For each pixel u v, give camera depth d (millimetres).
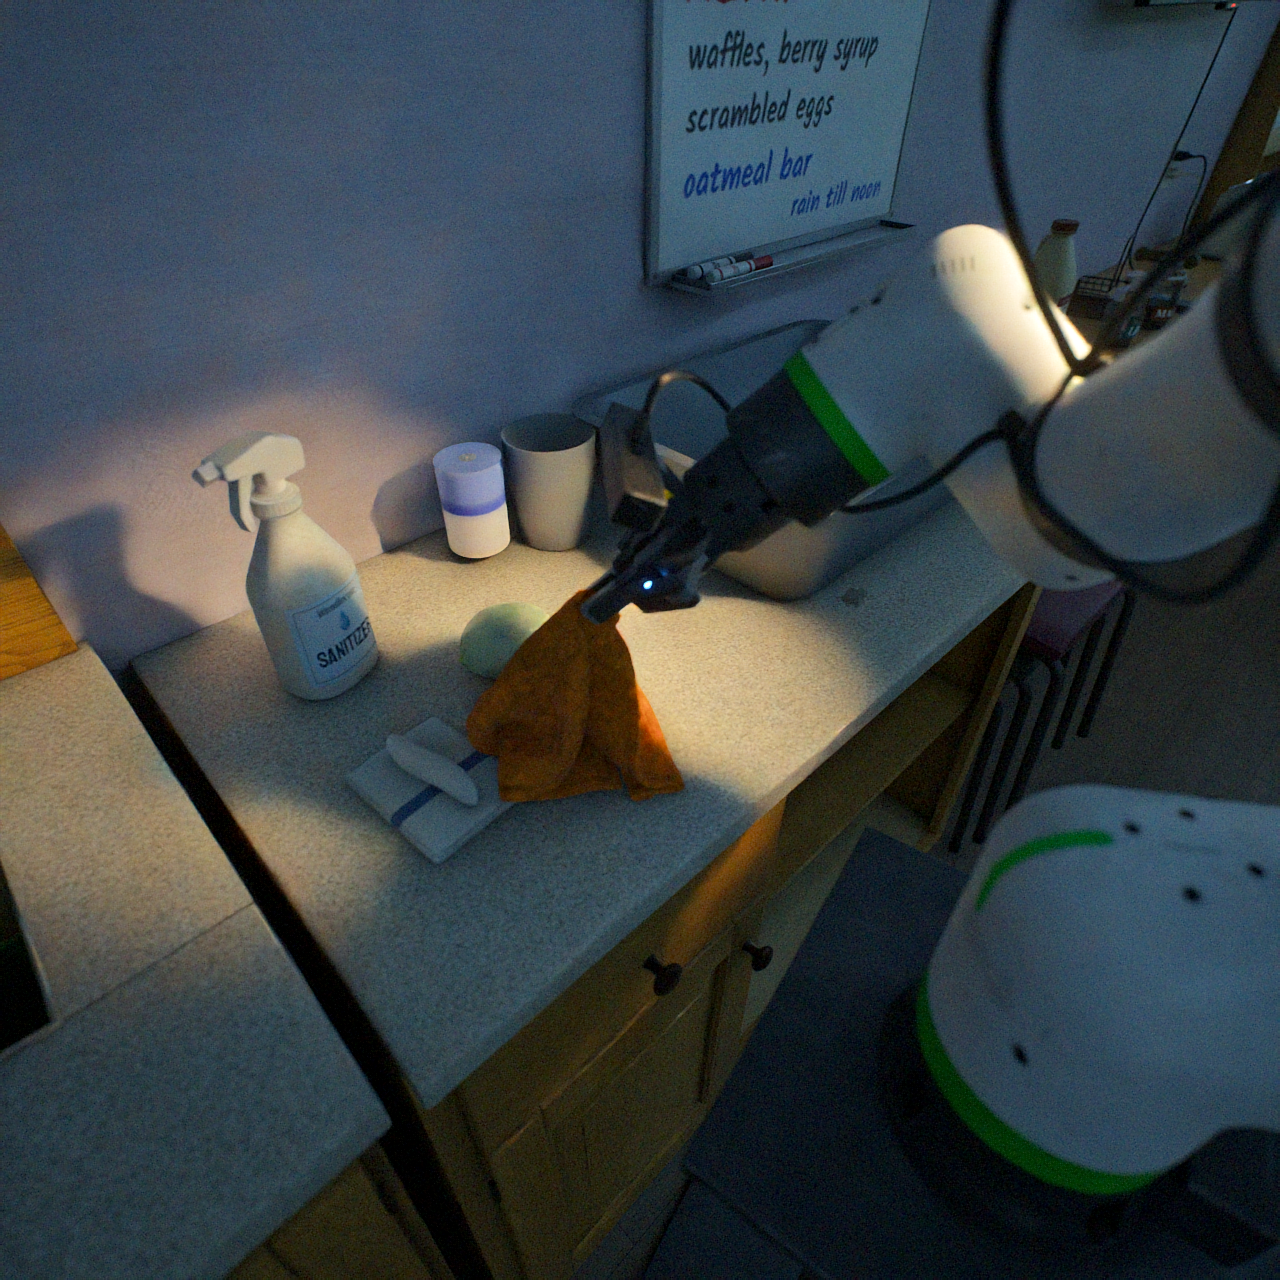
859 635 811
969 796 1559
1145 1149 344
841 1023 510
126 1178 402
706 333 1168
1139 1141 340
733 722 712
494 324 905
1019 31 1375
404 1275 592
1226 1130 403
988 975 356
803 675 762
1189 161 2273
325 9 655
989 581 888
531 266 904
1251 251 233
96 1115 424
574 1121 749
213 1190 397
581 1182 861
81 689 690
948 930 413
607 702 628
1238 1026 293
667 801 640
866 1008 518
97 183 605
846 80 1112
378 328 810
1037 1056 342
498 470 854
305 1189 410
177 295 673
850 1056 494
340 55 677
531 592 872
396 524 939
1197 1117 319
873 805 1577
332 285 758
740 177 1054
